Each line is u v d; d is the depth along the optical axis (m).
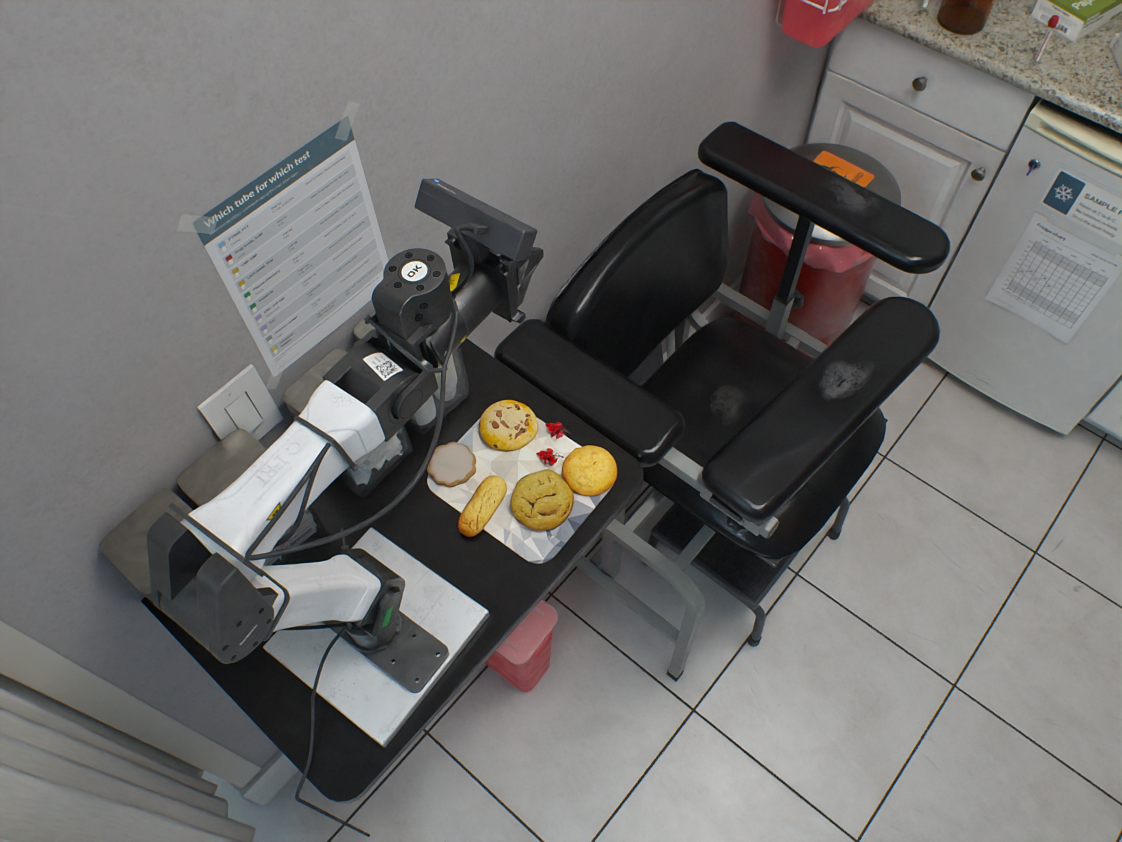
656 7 1.338
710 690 1.978
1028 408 2.262
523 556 1.178
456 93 1.092
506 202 1.320
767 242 1.951
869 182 1.868
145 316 0.906
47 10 0.663
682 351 1.736
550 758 1.908
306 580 0.873
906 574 2.112
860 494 2.229
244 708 1.082
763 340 1.730
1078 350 2.035
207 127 0.837
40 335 0.820
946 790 1.850
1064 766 1.868
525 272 0.948
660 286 1.558
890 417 2.349
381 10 0.923
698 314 1.821
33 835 0.890
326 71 0.912
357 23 0.908
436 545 1.194
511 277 0.859
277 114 0.894
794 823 1.825
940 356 2.356
